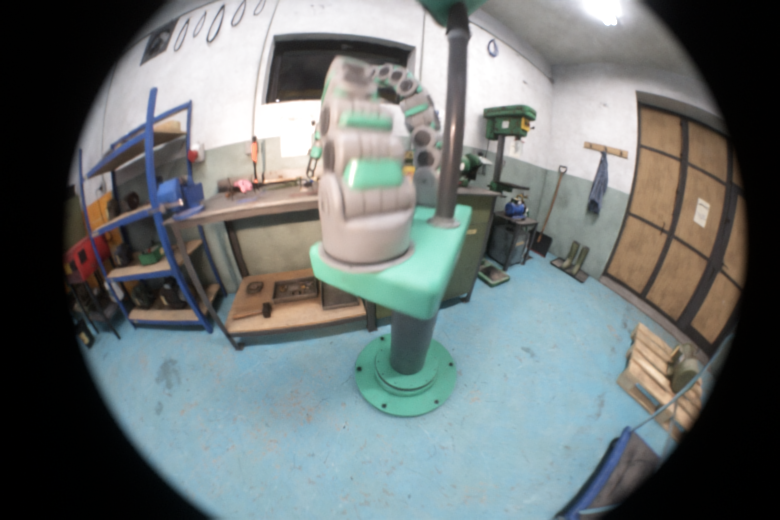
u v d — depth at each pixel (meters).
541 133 1.915
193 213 0.454
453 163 0.421
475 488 0.280
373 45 0.976
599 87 1.032
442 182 0.449
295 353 0.898
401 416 0.639
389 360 0.826
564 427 0.435
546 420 0.516
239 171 0.941
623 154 1.110
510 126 1.236
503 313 1.325
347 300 1.134
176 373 0.404
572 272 1.806
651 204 1.029
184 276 0.932
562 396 0.615
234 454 0.231
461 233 0.467
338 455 0.429
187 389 0.375
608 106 1.053
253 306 0.944
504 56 1.252
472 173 1.140
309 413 0.593
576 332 1.040
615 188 1.340
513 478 0.279
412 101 0.565
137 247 0.557
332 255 0.299
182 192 0.410
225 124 0.749
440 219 0.481
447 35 0.288
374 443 0.513
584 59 0.951
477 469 0.371
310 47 0.838
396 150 0.292
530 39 1.124
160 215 0.458
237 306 0.905
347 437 0.522
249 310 0.906
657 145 0.720
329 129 0.260
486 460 0.406
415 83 0.531
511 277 1.794
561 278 1.768
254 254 1.211
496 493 0.229
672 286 0.723
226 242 1.067
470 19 0.941
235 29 0.374
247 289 1.031
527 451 0.392
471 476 0.343
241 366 0.698
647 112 0.662
